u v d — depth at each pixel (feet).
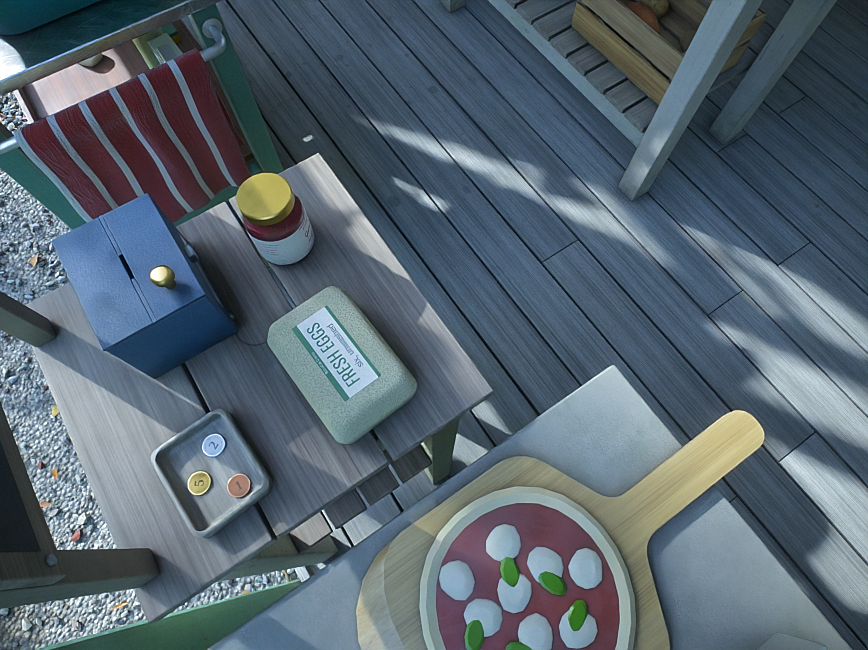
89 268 1.855
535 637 1.779
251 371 2.078
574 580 1.852
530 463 2.031
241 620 2.772
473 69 6.317
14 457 1.378
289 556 2.924
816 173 5.759
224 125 3.229
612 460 2.079
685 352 5.012
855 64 6.335
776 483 4.576
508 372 4.952
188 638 2.192
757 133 5.960
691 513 2.007
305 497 1.905
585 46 5.378
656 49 4.698
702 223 5.533
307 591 1.912
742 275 5.310
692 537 1.976
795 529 4.440
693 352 5.012
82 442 1.978
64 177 2.881
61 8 2.649
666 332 5.086
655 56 4.747
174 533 1.862
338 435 1.823
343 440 1.845
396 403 1.889
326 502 1.900
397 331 2.138
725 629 1.866
